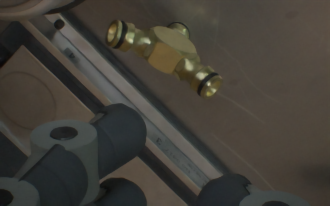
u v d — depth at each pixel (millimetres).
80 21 444
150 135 433
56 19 430
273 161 458
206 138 460
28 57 437
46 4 322
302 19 418
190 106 453
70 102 444
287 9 417
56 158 193
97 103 452
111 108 227
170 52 384
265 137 452
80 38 432
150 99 445
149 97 445
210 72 380
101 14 439
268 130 450
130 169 456
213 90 388
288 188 464
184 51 386
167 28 406
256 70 436
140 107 443
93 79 425
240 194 230
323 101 436
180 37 403
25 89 446
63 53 418
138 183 459
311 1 413
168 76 448
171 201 460
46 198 180
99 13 439
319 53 424
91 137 206
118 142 217
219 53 436
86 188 201
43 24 423
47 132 208
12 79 445
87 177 201
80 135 207
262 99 442
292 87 436
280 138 451
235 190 232
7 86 448
